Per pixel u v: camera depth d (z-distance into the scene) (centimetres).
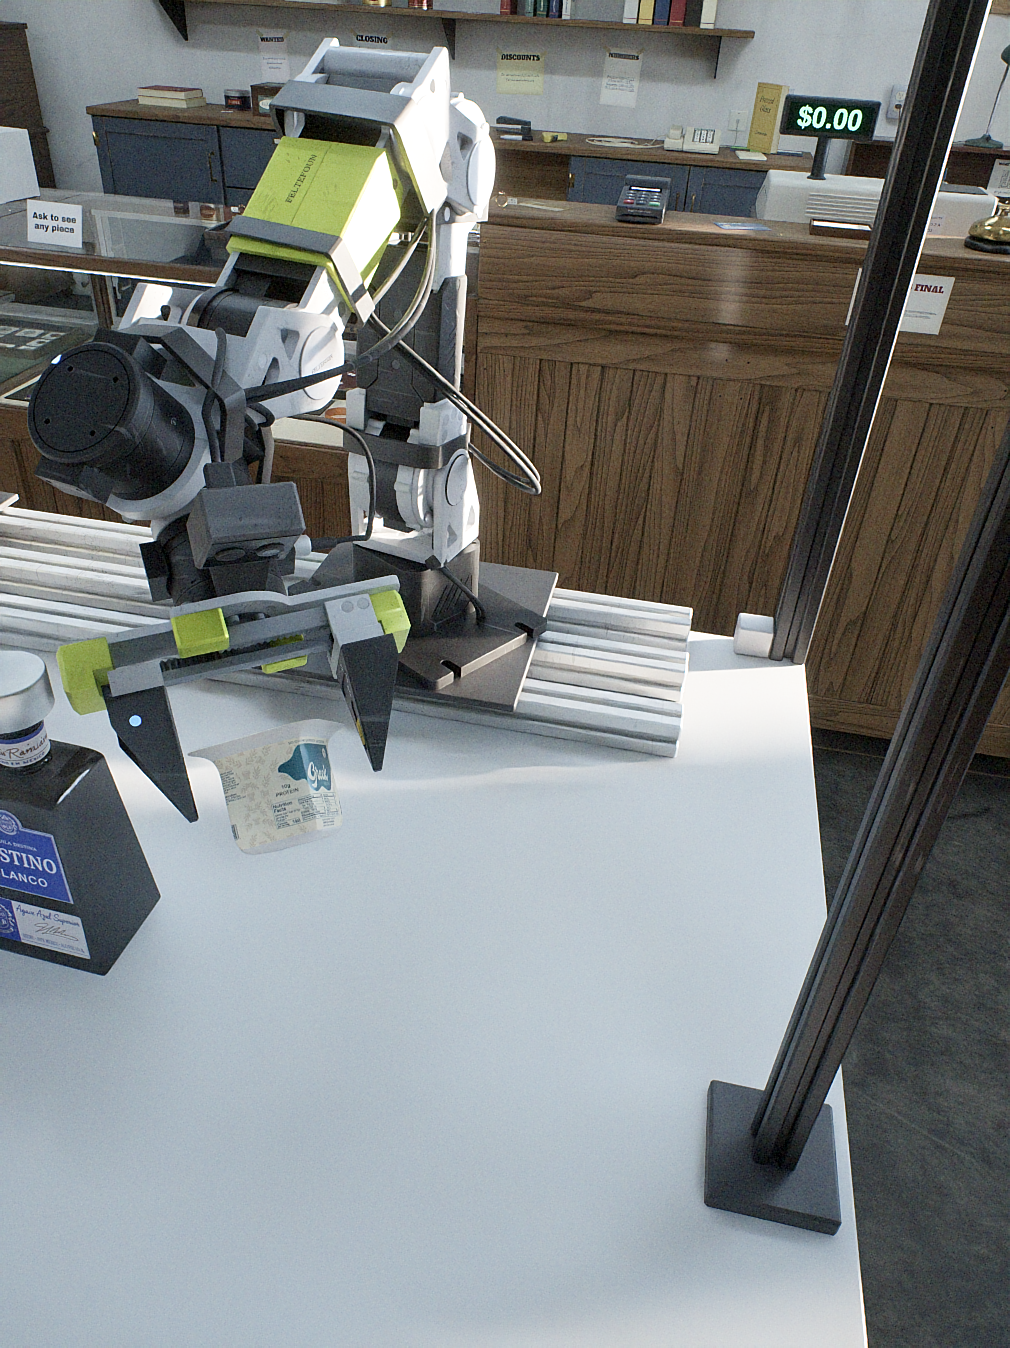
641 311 168.5
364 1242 42.9
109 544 89.1
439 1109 48.2
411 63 52.9
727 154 377.2
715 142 374.1
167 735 42.9
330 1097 48.4
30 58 430.4
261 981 53.8
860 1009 38.4
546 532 199.2
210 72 426.8
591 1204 44.8
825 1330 41.0
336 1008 52.7
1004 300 156.5
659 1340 40.4
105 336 42.8
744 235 157.1
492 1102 48.7
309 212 51.1
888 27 371.2
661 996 54.4
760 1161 45.4
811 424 176.5
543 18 371.4
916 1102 149.6
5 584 84.9
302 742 43.5
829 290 160.8
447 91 54.2
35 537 91.0
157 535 47.8
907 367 167.2
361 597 48.0
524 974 55.1
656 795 68.1
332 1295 41.1
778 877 62.3
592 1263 42.7
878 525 184.5
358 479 68.6
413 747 71.1
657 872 62.1
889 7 367.8
